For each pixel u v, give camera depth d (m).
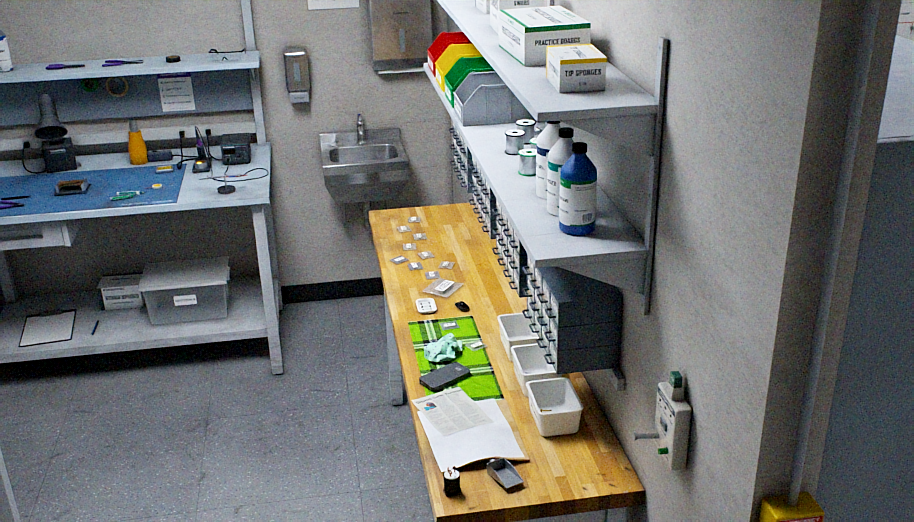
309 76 4.650
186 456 3.943
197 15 4.445
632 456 2.368
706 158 1.757
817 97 1.383
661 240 2.028
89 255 4.850
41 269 4.840
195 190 4.156
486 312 3.102
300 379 4.456
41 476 3.845
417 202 5.024
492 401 2.629
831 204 1.464
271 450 3.968
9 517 3.168
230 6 4.452
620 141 1.966
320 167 4.855
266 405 4.268
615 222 2.213
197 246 4.926
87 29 4.391
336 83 4.687
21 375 4.541
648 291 2.118
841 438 1.683
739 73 1.592
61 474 3.854
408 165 4.546
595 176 2.108
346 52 4.631
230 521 3.577
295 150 4.796
